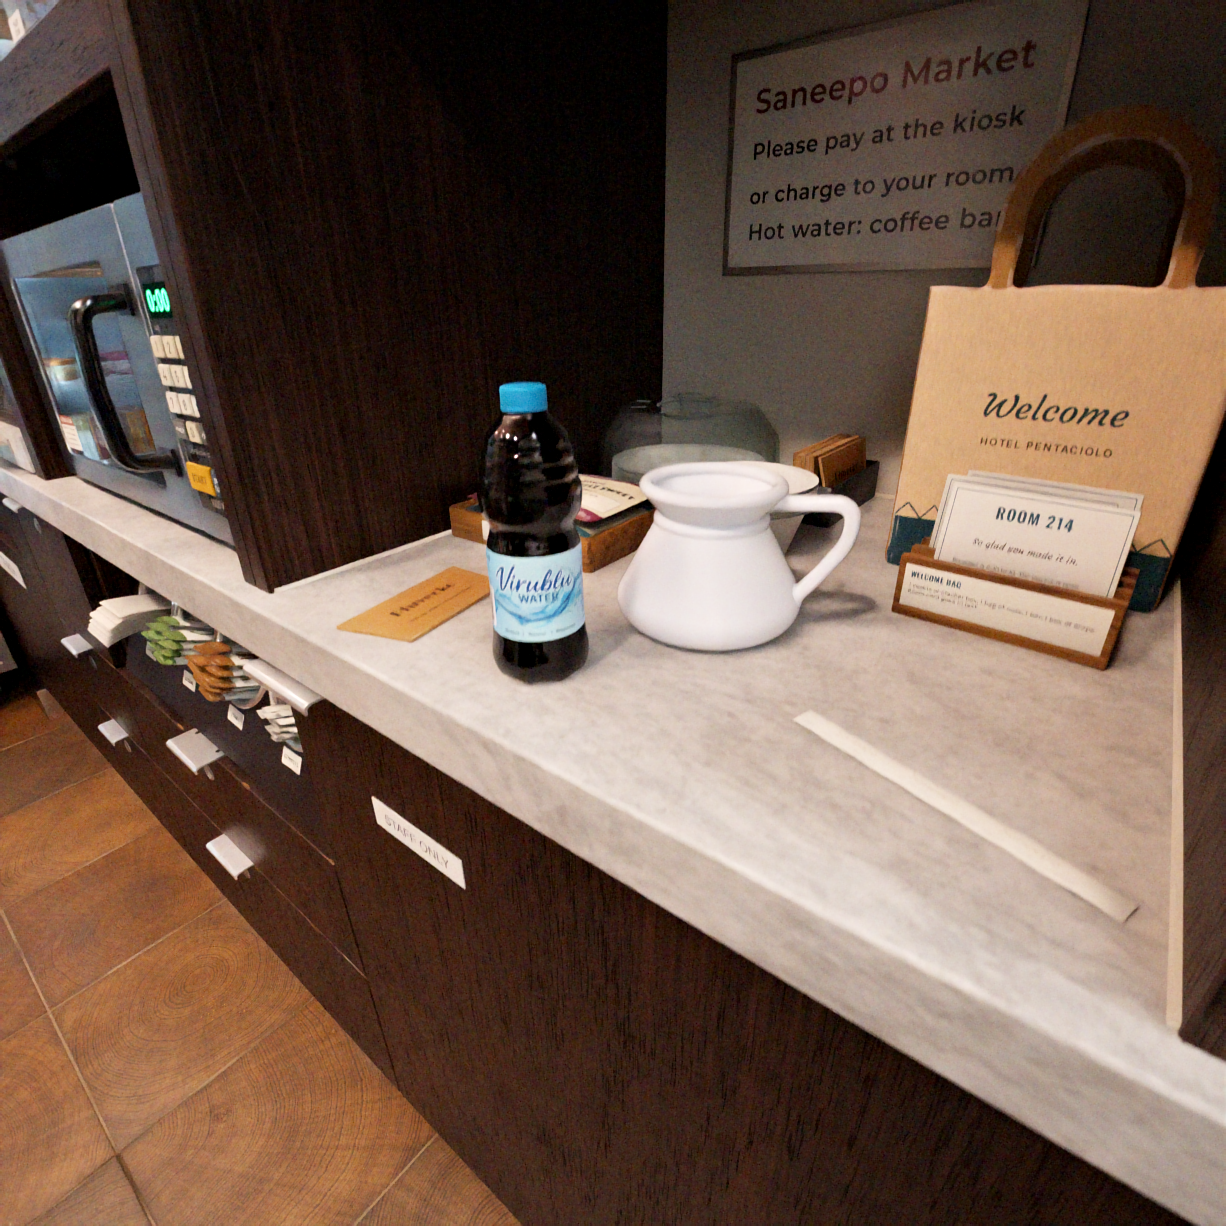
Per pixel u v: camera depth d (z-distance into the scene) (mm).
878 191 620
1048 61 513
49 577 1117
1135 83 491
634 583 432
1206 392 395
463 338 594
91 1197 812
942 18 544
